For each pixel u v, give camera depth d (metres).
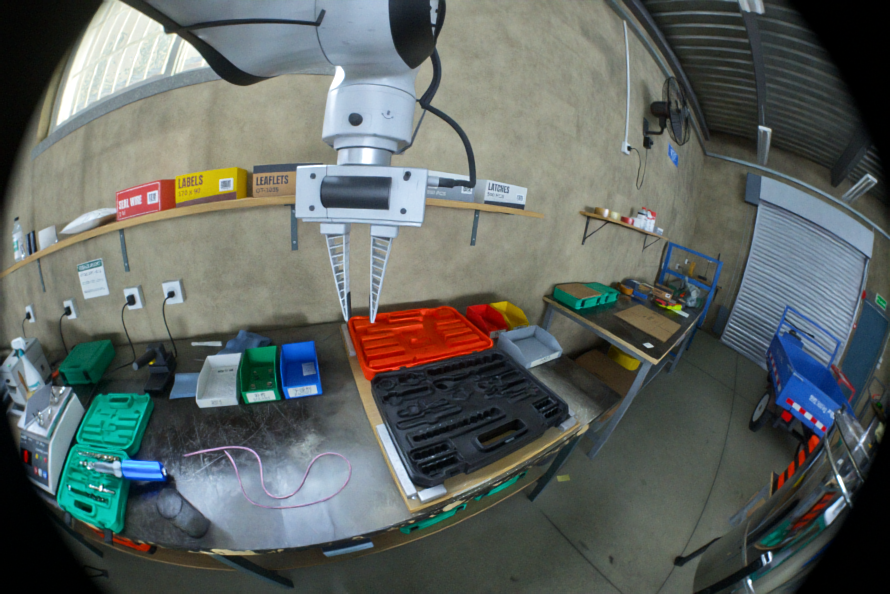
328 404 0.605
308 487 0.382
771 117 0.941
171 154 0.448
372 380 0.639
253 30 0.072
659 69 1.385
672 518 0.762
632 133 1.475
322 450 0.474
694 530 0.621
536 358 0.910
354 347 0.815
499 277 1.349
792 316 1.637
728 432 1.239
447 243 1.124
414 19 0.097
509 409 0.611
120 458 0.180
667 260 2.534
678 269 3.391
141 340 0.566
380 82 0.165
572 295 1.444
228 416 0.471
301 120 0.656
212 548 0.179
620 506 0.944
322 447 0.481
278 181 0.564
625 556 0.652
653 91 1.443
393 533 0.709
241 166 0.618
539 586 0.609
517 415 0.592
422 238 1.059
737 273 2.687
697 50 1.007
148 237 0.497
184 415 0.411
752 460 0.859
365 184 0.209
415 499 0.381
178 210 0.399
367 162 0.207
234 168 0.485
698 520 0.669
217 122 0.503
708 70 1.185
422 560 0.743
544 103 1.045
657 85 1.446
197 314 0.700
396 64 0.147
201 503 0.247
